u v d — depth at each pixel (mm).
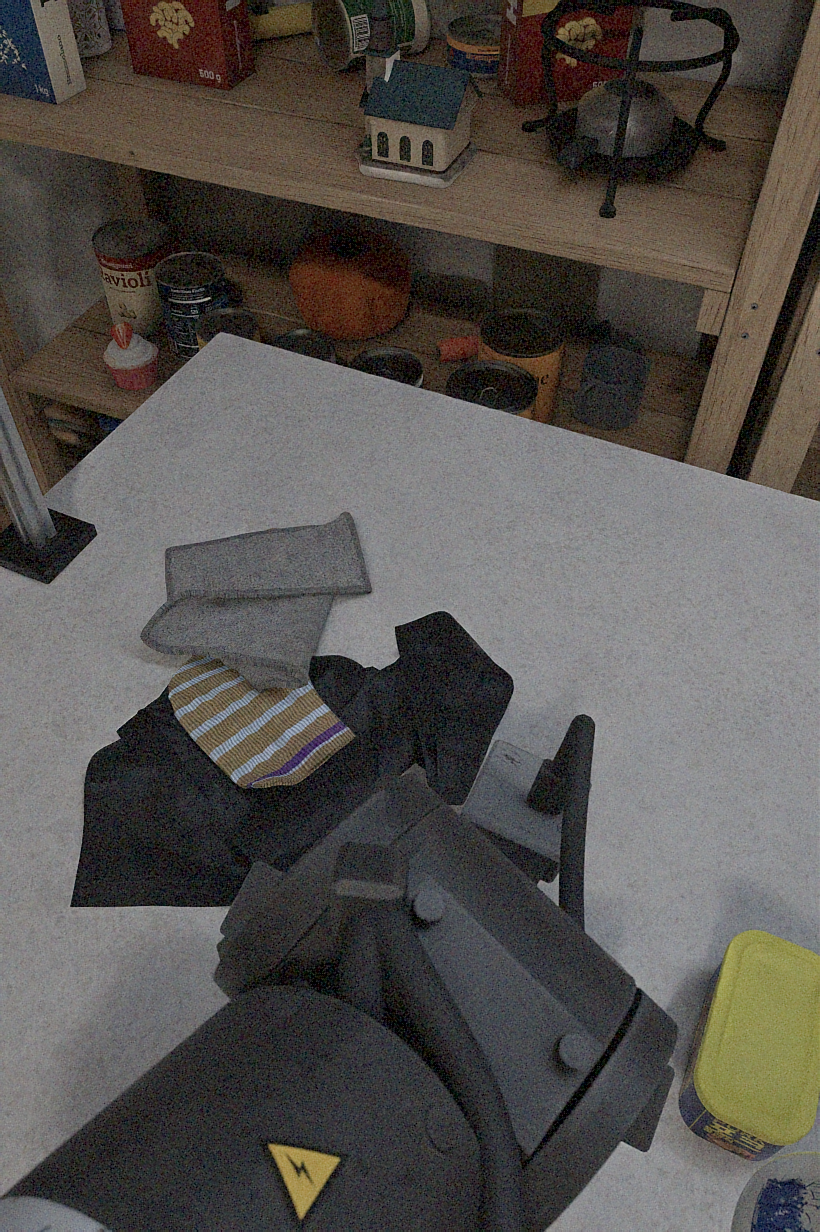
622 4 880
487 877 176
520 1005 155
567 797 268
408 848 173
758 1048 446
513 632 677
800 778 600
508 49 978
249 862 557
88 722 624
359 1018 141
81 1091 477
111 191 1485
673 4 869
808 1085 436
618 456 807
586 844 569
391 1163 124
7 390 1271
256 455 803
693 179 888
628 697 641
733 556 729
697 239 813
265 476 786
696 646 670
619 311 1290
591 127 861
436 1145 130
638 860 563
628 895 548
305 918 166
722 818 581
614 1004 167
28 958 521
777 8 983
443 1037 140
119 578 709
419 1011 142
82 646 666
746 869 559
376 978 147
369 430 827
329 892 166
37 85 980
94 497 767
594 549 733
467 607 693
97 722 624
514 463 799
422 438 820
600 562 724
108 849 562
